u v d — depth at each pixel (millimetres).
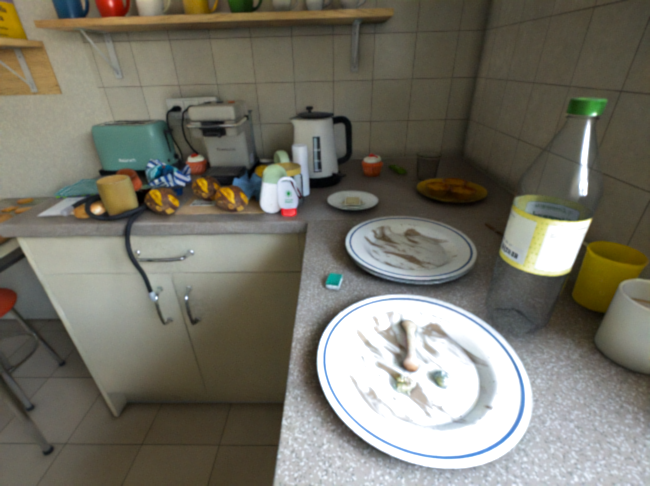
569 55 744
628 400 384
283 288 995
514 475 318
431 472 322
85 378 1504
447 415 367
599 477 315
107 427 1296
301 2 1118
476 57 1187
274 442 1228
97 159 1411
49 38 1194
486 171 1148
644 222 571
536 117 866
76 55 1219
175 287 1002
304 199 978
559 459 330
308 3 999
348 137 1096
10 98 1297
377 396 390
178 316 1060
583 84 704
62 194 1038
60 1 1005
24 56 1215
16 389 1319
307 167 973
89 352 1152
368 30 1153
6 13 1105
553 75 798
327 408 385
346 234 773
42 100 1299
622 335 413
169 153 1242
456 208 891
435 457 313
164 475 1138
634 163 588
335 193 964
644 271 572
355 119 1300
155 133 1162
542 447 340
